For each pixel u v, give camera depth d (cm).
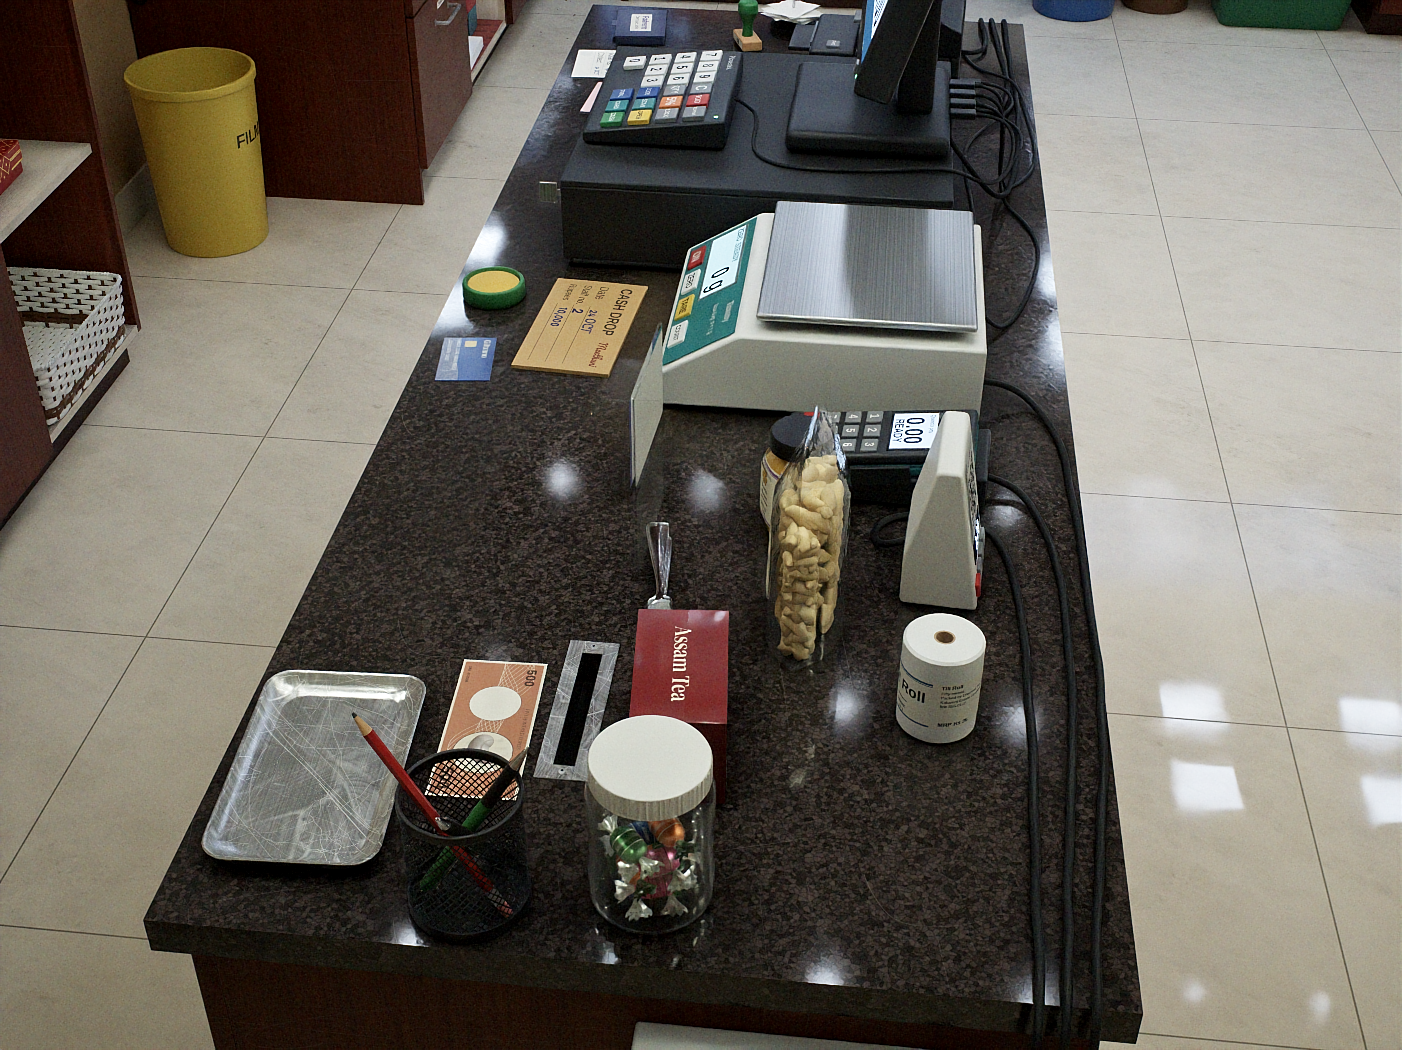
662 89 196.6
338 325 360.9
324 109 397.4
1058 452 158.7
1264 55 495.9
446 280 377.8
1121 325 363.6
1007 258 191.0
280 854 116.4
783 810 120.7
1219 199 415.5
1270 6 509.7
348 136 400.7
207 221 379.9
